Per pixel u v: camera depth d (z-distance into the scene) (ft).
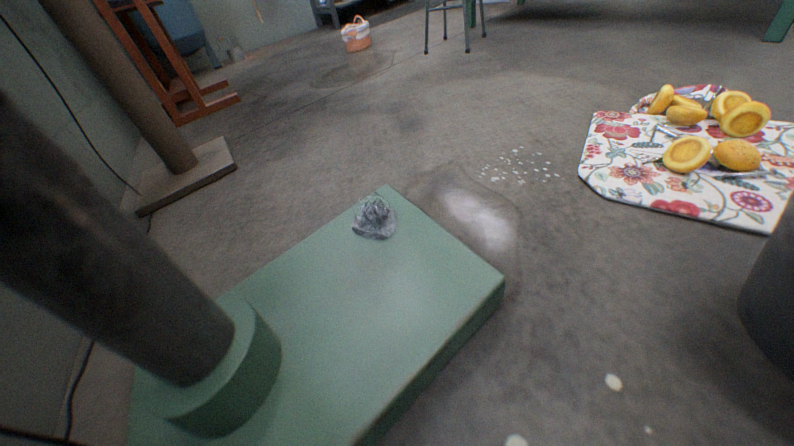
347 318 1.437
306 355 1.337
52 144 0.695
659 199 1.789
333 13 9.646
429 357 1.235
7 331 1.538
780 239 1.063
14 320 1.599
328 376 1.248
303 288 1.631
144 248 0.858
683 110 2.148
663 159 1.954
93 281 0.741
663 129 2.238
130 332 0.842
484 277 1.456
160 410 1.012
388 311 1.421
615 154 2.178
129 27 5.439
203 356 1.034
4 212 0.600
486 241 1.873
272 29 10.470
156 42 7.384
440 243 1.678
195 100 5.126
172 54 4.699
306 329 1.436
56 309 0.728
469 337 1.411
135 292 0.823
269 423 1.157
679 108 2.170
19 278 0.656
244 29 9.942
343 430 1.090
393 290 1.505
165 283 0.904
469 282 1.452
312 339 1.390
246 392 1.128
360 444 1.081
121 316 0.810
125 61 2.773
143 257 0.848
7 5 3.221
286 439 1.105
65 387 1.672
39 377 1.570
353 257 1.731
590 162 2.170
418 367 1.210
